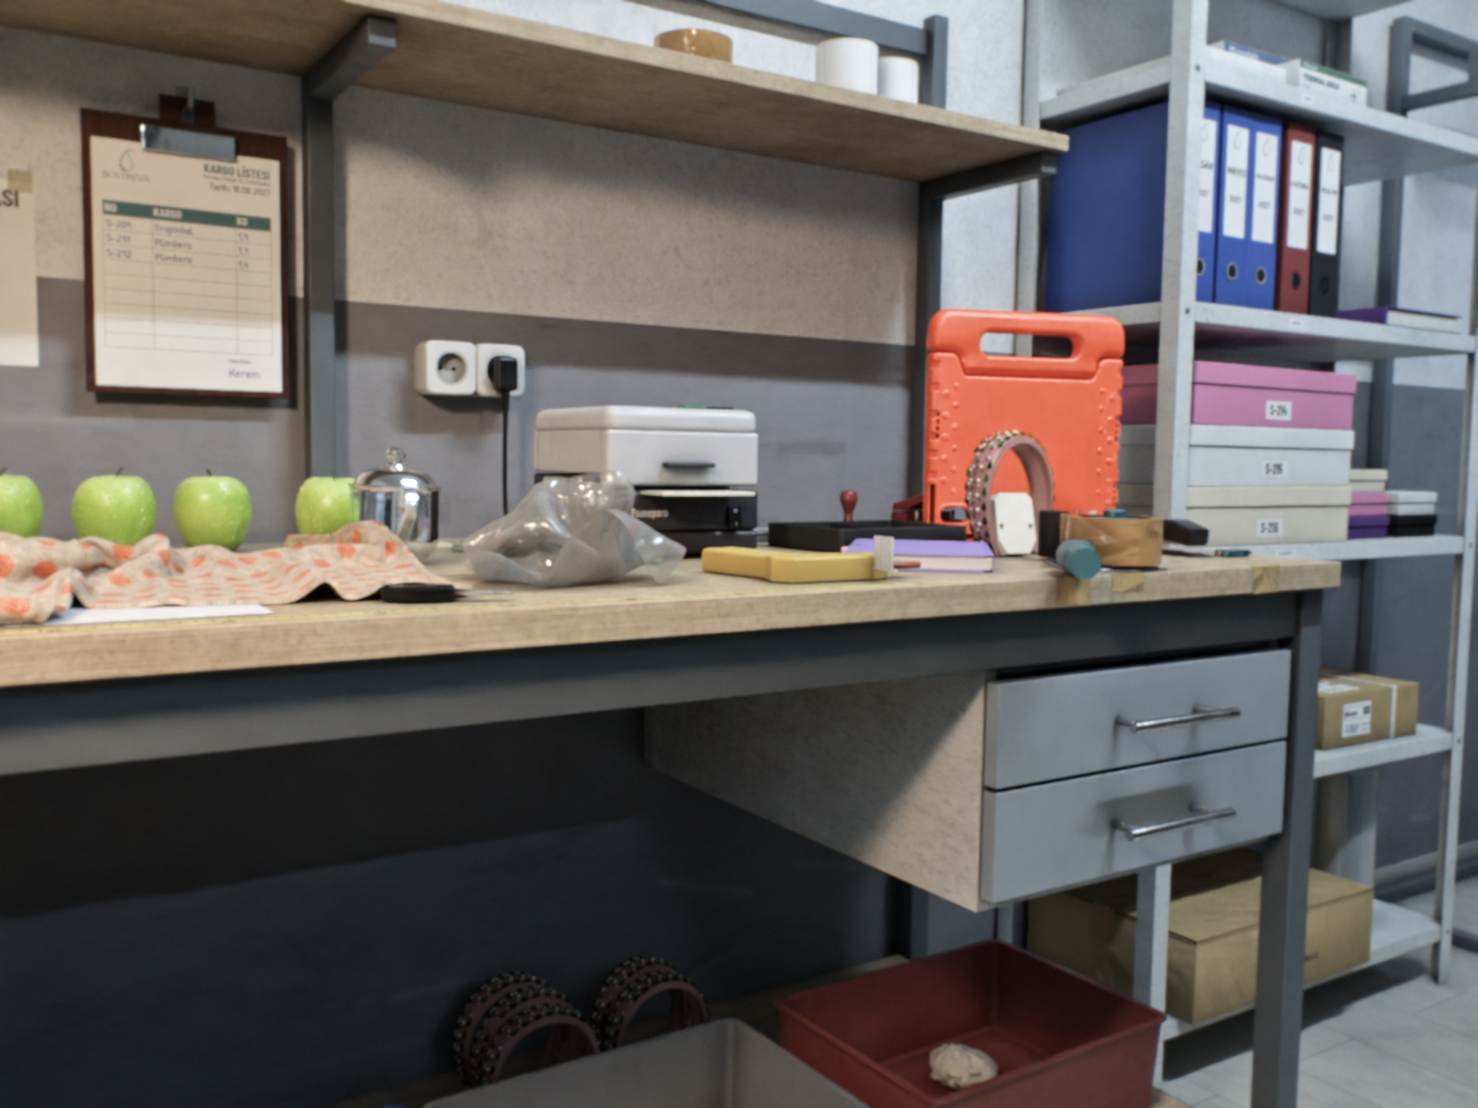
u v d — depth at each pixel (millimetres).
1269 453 2077
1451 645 2462
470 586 979
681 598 1002
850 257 1998
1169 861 1425
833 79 1733
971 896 1270
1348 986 2458
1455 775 2444
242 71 1492
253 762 1556
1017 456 1542
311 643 844
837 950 2086
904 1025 1759
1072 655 1289
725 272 1875
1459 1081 2085
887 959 2106
